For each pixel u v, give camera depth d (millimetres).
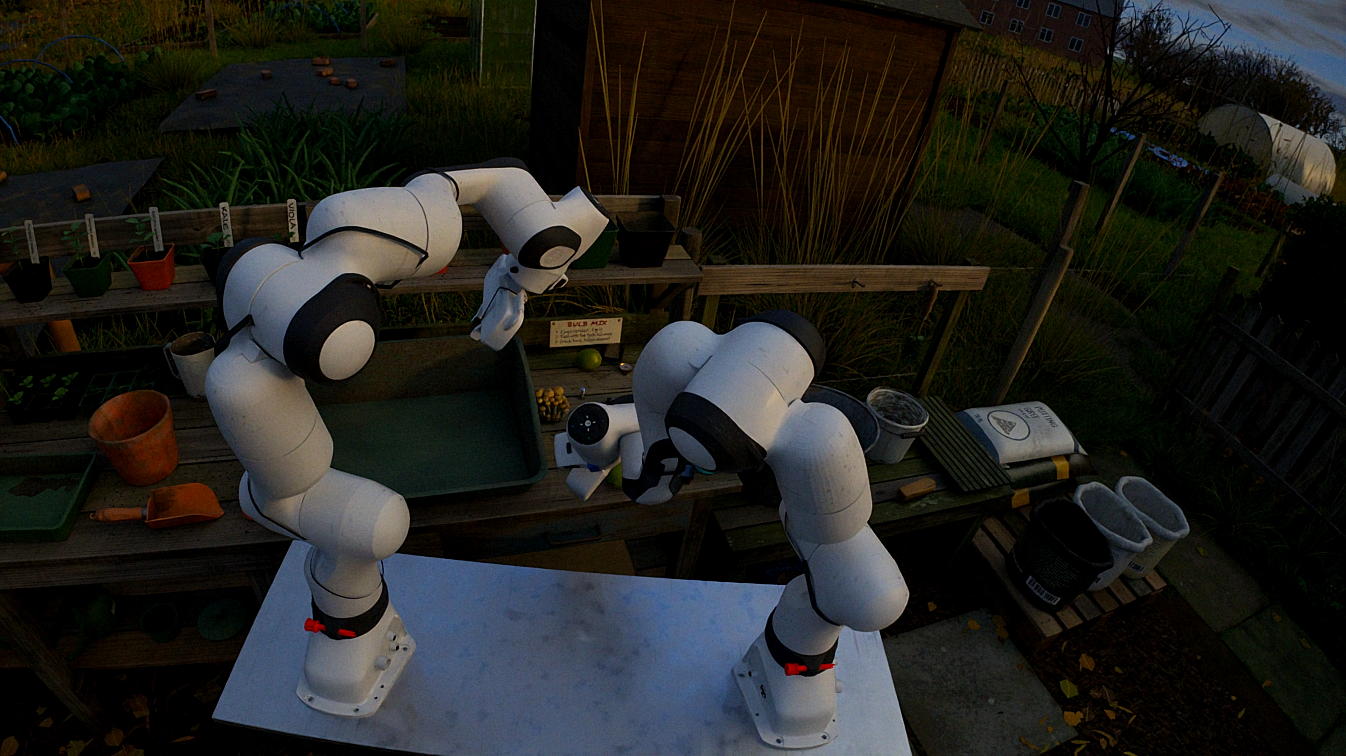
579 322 1897
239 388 619
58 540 1100
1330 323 3745
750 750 1000
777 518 1971
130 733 1518
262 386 632
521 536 1469
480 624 1121
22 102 5429
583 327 1912
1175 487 3162
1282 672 2213
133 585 1640
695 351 789
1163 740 1953
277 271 625
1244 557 2792
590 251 1606
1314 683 2165
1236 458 3198
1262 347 2995
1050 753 1908
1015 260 5505
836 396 2154
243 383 621
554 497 1457
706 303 1982
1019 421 2660
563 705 1022
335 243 643
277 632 1028
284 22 9252
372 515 813
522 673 1057
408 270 727
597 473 1241
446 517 1362
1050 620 2221
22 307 1187
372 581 937
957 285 2244
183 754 1522
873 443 1949
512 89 7645
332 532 805
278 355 623
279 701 931
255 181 3802
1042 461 2610
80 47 8934
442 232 739
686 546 1725
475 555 1461
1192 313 5230
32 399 1337
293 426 680
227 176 3716
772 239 4004
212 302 1320
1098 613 2267
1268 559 2691
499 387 1719
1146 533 2228
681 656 1129
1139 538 2266
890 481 2177
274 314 606
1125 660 2239
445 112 6598
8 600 1168
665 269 1702
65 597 1694
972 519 2300
